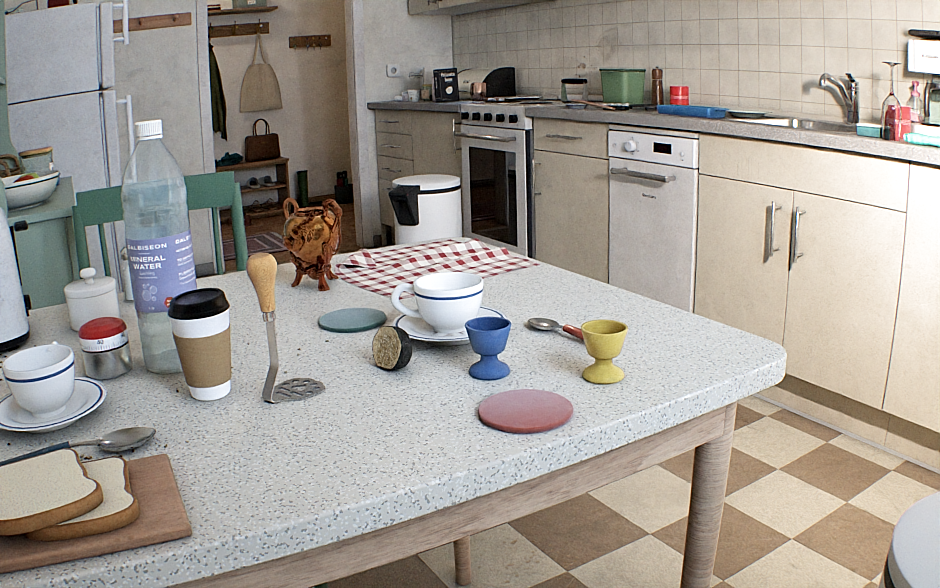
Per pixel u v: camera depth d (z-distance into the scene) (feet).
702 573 3.049
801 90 8.708
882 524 5.520
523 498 2.324
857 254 6.487
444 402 2.451
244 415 2.367
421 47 15.405
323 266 3.734
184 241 2.653
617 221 9.370
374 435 2.232
